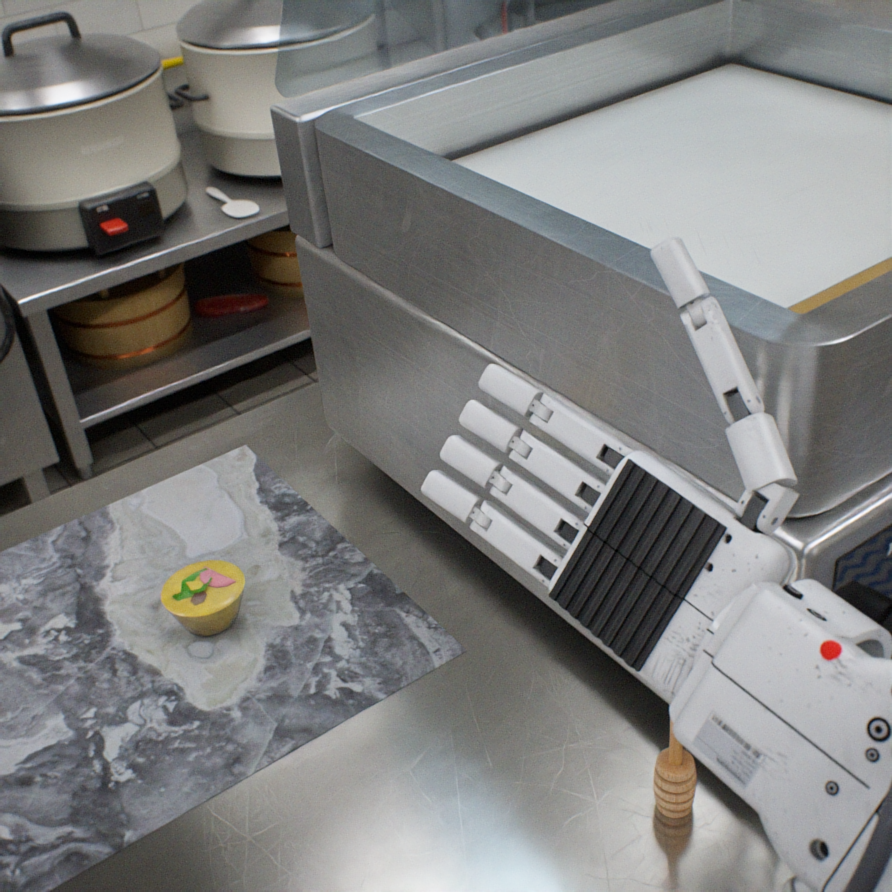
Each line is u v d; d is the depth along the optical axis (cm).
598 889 63.9
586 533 52.3
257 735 75.1
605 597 51.2
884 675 38.8
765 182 77.8
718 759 42.1
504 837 67.2
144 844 69.0
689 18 94.7
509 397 56.2
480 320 71.6
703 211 74.9
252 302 277.2
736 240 71.1
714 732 42.3
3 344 207.4
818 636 40.6
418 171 71.4
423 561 87.8
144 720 77.0
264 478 98.2
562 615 77.8
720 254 69.8
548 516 54.8
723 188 77.6
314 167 83.7
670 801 66.2
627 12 95.5
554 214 64.5
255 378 279.1
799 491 55.6
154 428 264.9
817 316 53.0
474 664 78.6
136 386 253.3
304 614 84.0
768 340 51.9
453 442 57.4
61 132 222.2
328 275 87.3
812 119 86.2
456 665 78.7
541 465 55.2
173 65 282.0
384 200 75.6
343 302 87.0
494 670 78.0
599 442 53.7
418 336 79.2
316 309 91.6
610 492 51.8
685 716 43.3
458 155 87.1
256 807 70.5
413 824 68.5
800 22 91.8
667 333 57.3
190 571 84.2
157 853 68.4
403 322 80.2
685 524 49.3
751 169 79.7
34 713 78.4
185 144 287.7
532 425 71.3
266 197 255.5
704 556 48.4
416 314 78.4
